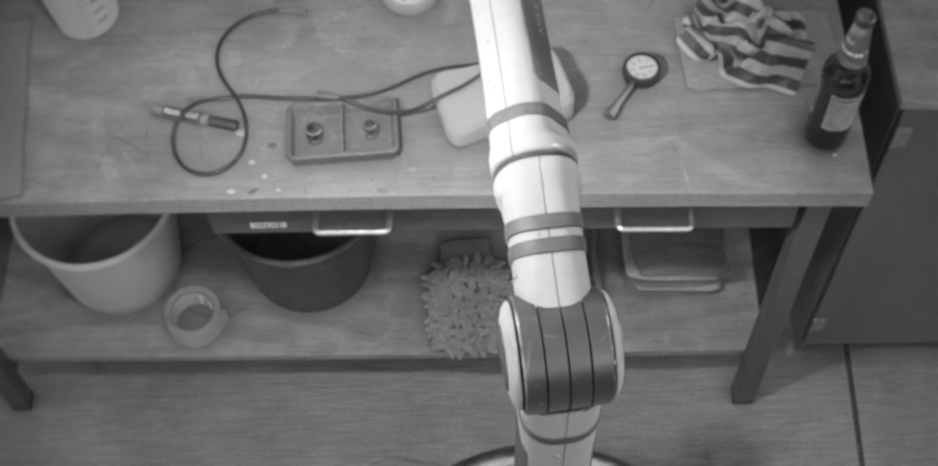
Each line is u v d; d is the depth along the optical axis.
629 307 2.610
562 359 1.304
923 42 1.999
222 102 1.960
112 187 1.887
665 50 2.024
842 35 2.050
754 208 2.038
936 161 2.110
